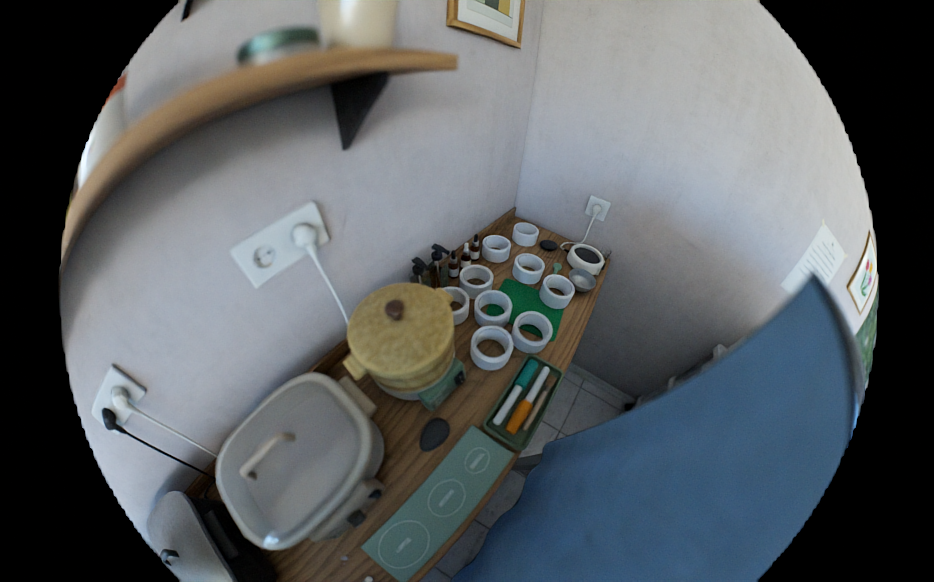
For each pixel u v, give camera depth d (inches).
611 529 5.51
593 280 27.98
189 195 6.02
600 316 41.68
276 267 11.87
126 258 3.68
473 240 29.55
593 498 8.04
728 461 2.97
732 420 3.83
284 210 11.07
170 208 5.34
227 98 3.04
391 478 14.23
